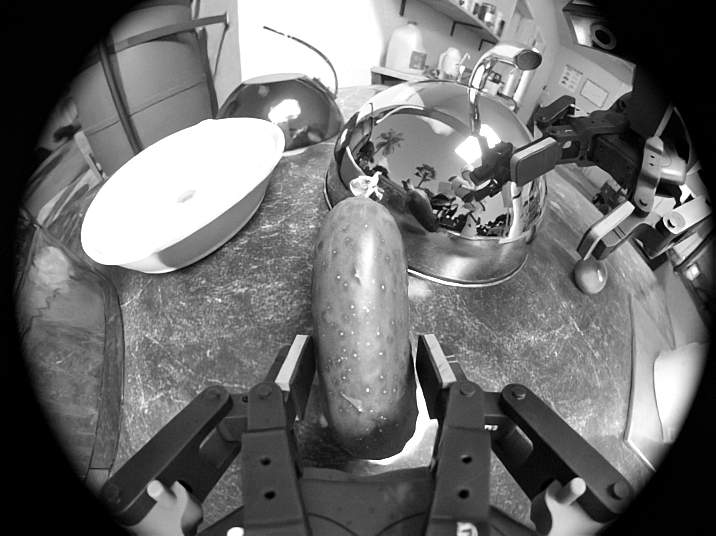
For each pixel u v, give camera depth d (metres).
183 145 0.250
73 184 1.478
